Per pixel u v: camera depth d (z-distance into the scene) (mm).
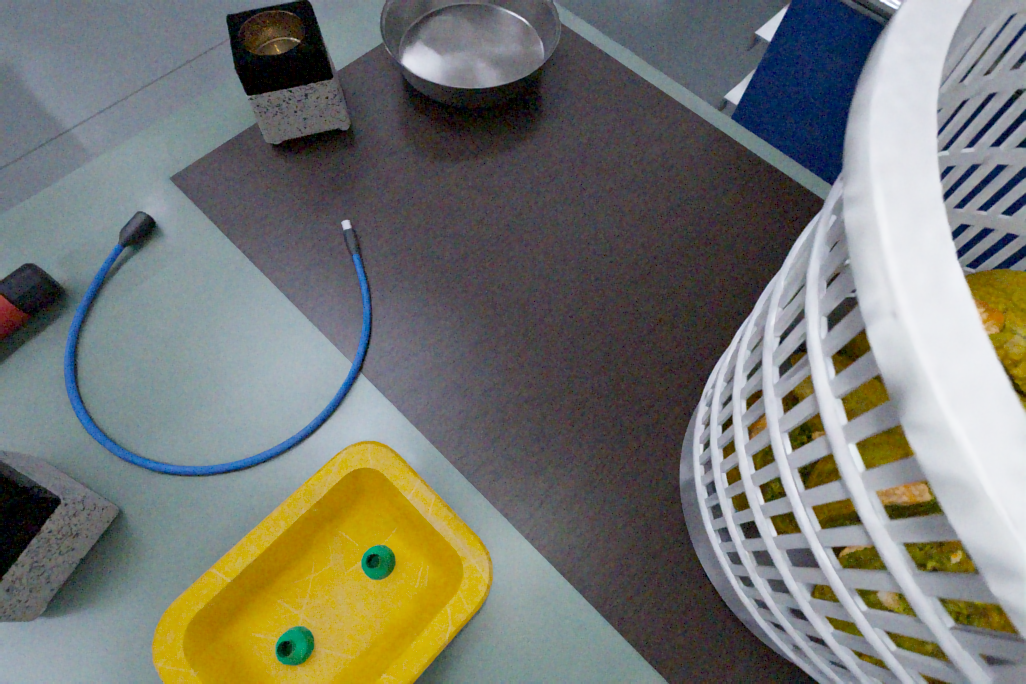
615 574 336
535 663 317
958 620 235
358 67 495
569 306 407
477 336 395
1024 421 96
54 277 402
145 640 314
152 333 388
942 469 99
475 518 347
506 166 457
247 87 404
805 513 182
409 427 368
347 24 517
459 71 480
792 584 209
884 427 134
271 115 428
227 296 401
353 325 395
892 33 135
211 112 469
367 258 417
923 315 104
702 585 335
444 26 502
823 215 183
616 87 496
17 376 372
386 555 321
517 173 454
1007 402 97
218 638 306
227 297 401
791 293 202
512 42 497
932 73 130
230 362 381
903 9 138
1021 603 91
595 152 466
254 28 419
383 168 451
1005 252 295
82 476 348
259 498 347
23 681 304
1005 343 262
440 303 404
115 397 369
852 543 160
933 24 136
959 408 97
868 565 259
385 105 478
